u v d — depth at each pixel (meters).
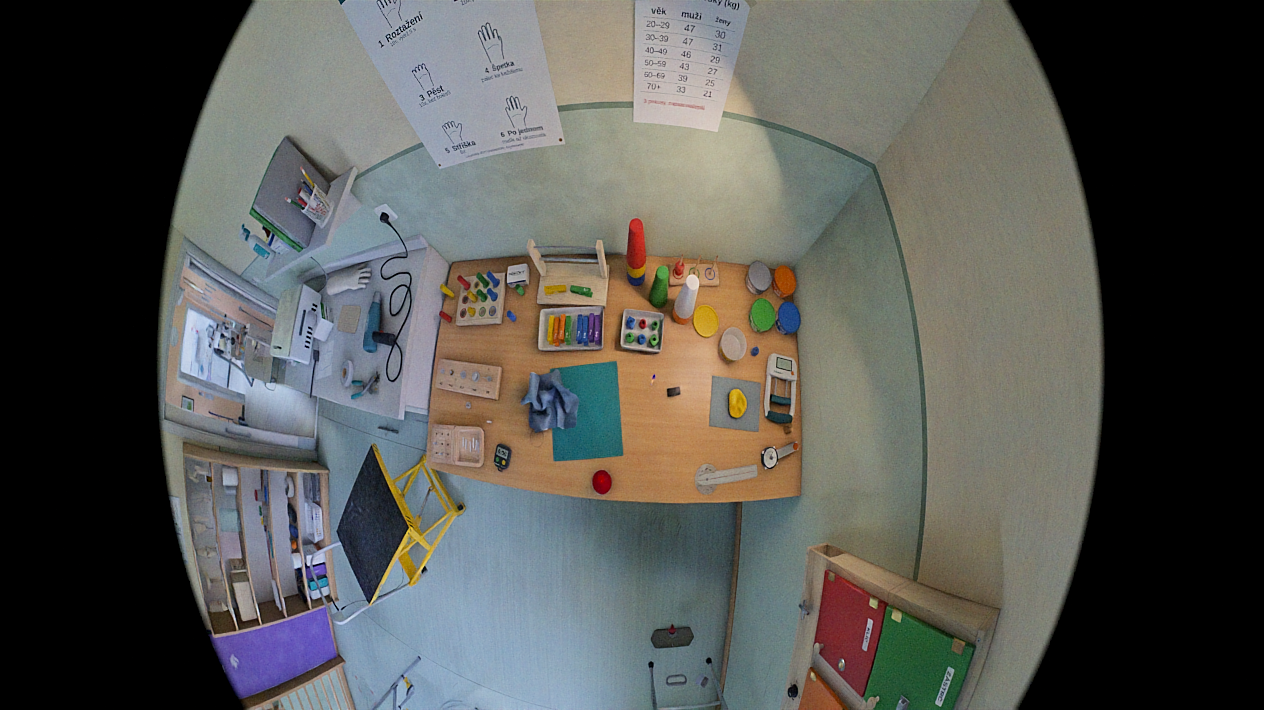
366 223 0.773
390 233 0.868
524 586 1.535
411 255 0.959
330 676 0.928
